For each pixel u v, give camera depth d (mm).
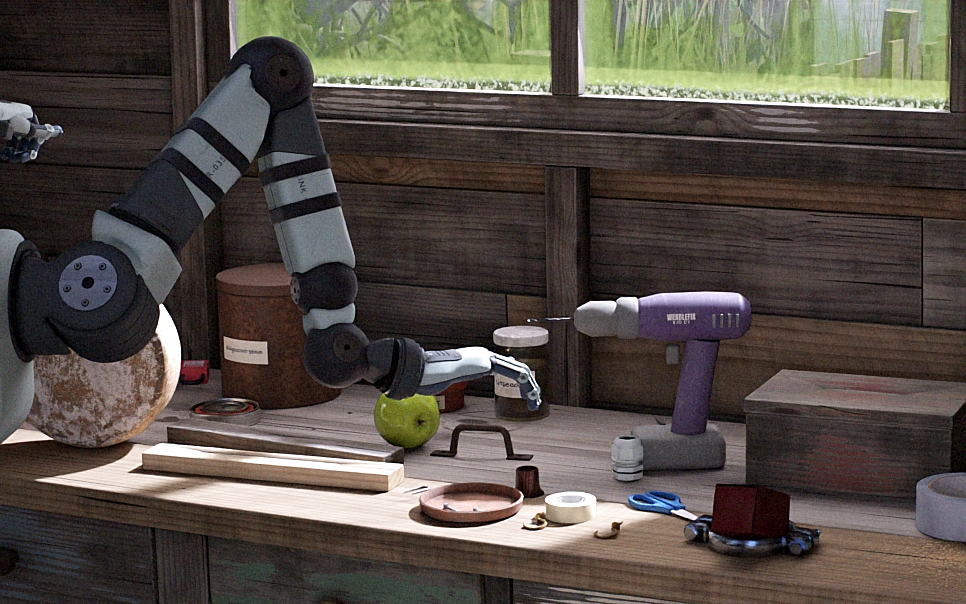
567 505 2434
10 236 2199
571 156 2883
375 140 2993
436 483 2587
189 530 2521
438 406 2730
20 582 2671
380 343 2318
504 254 3002
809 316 2849
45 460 2683
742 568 2279
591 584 2327
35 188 3290
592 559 2322
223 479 2604
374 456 2630
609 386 2976
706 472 2628
